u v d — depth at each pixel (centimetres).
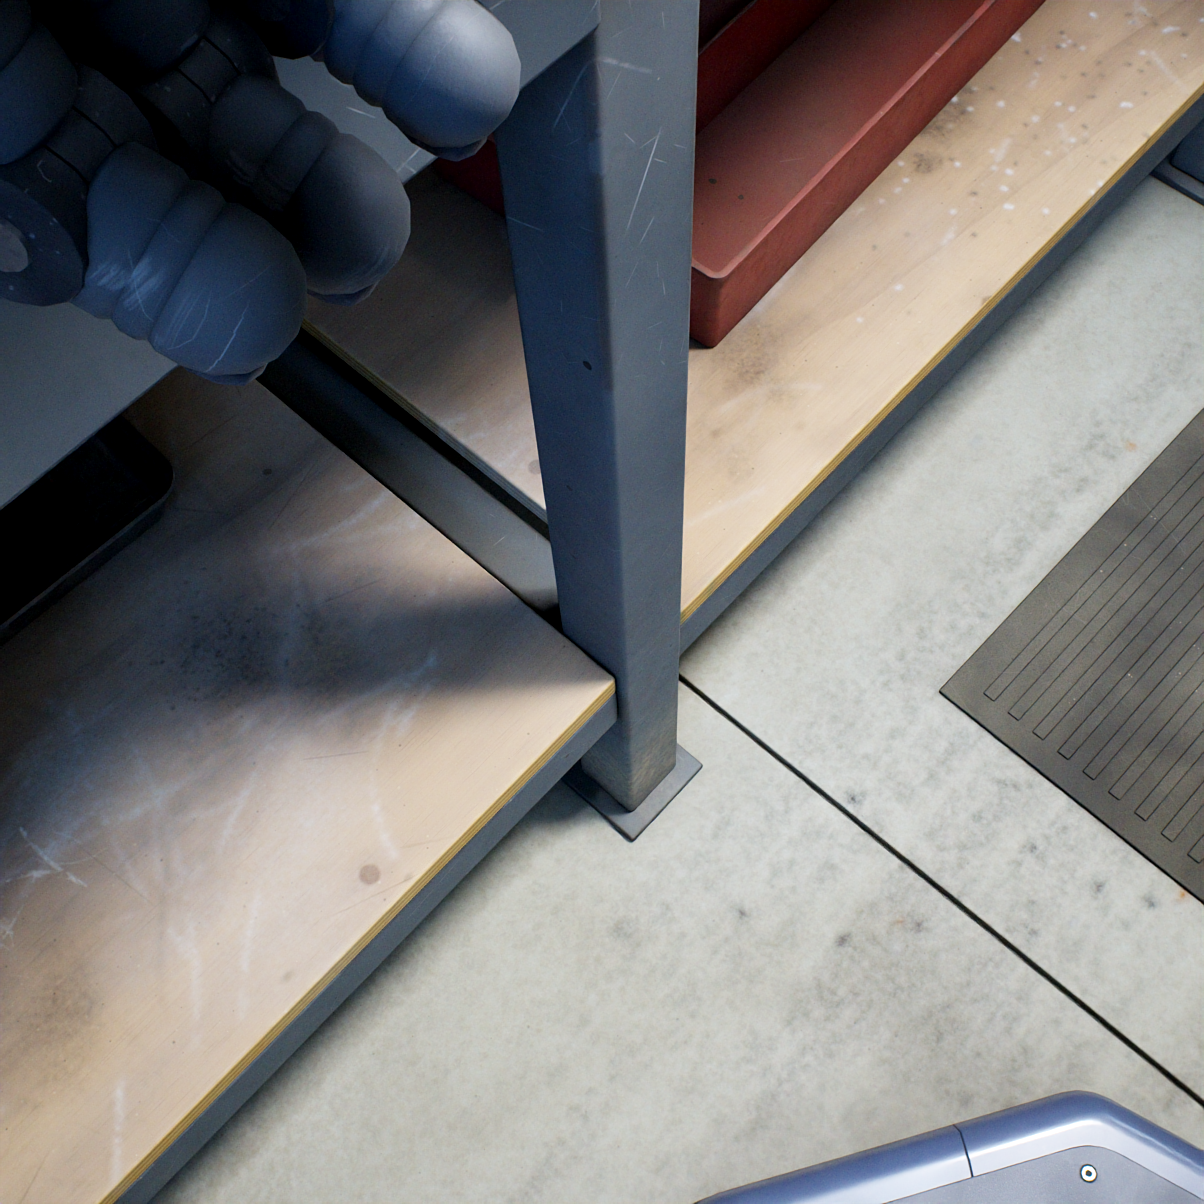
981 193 97.1
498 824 82.6
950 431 118.2
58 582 81.9
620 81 43.6
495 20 13.9
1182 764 104.6
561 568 76.0
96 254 11.5
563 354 57.1
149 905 77.4
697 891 102.1
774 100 101.2
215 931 76.7
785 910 101.3
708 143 99.6
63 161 11.2
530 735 81.0
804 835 103.7
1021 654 108.7
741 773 105.9
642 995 99.1
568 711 81.6
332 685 82.7
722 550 85.8
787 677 109.1
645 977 99.6
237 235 11.8
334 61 13.9
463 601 84.8
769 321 93.0
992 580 112.2
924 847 103.0
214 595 85.5
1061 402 119.1
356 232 13.2
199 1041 74.2
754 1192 70.9
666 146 48.1
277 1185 94.4
